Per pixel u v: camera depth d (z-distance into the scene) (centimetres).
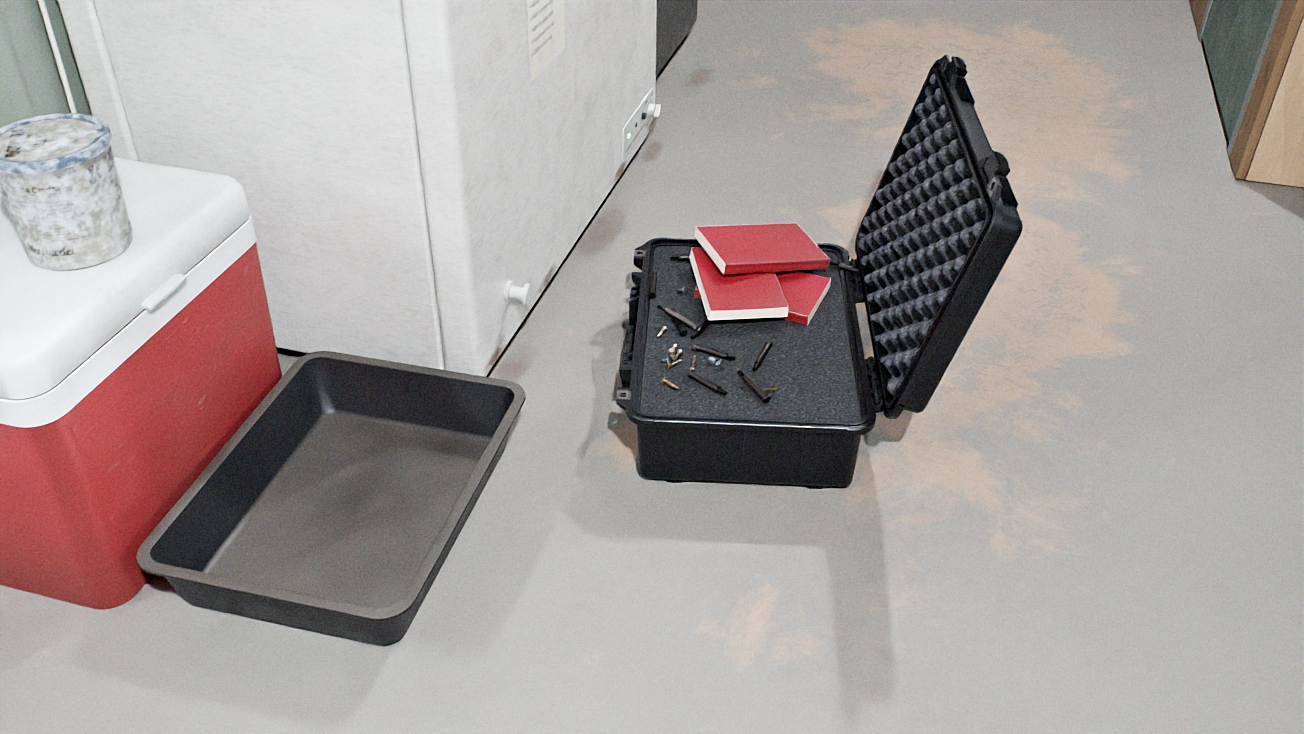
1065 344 184.6
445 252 156.3
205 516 143.4
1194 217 218.3
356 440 163.4
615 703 128.3
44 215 123.8
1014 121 252.0
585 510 153.0
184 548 139.7
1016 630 137.3
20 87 159.1
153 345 134.2
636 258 180.4
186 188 144.3
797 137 244.5
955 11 307.1
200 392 145.1
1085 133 247.4
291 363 178.5
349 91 145.7
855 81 268.8
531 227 177.8
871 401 152.1
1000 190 130.0
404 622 132.7
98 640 134.7
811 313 167.3
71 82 168.1
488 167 156.8
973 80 269.9
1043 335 186.5
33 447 122.0
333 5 139.2
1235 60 248.3
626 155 221.9
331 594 140.2
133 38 150.3
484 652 133.9
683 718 126.8
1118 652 134.8
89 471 127.5
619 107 212.8
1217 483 158.4
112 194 128.0
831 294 173.5
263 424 154.5
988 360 180.9
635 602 140.2
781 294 167.4
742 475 155.2
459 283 158.8
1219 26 270.5
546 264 187.9
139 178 146.3
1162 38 292.7
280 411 158.1
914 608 139.9
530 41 163.6
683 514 152.6
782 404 152.1
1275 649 135.4
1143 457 162.7
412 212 154.0
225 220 143.6
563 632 136.4
